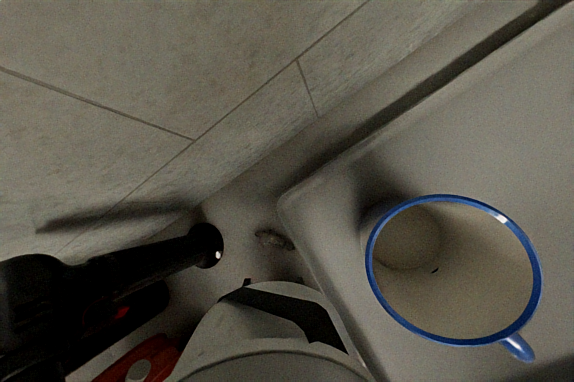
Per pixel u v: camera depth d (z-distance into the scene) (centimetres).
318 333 5.1
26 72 6.8
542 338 15.6
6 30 5.8
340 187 20.8
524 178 16.5
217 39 9.1
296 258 22.0
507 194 16.7
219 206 25.4
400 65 20.1
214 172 20.7
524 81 16.9
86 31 6.7
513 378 15.9
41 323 10.2
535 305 8.7
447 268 15.0
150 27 7.5
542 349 15.5
